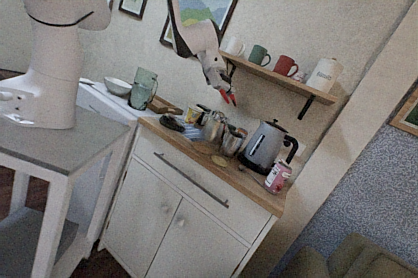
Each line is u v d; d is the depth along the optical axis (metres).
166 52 1.363
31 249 0.692
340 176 0.956
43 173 0.422
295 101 1.033
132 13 1.438
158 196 0.862
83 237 0.912
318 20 0.955
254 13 1.082
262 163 0.843
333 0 0.921
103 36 1.623
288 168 0.687
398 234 0.895
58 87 0.505
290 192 1.066
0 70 1.596
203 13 1.207
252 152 0.854
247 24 1.104
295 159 1.059
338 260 0.873
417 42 0.795
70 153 0.472
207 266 0.782
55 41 0.455
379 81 0.859
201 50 0.711
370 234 0.941
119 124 0.756
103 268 1.031
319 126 0.995
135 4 1.433
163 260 0.885
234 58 0.965
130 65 1.521
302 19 0.984
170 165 0.762
